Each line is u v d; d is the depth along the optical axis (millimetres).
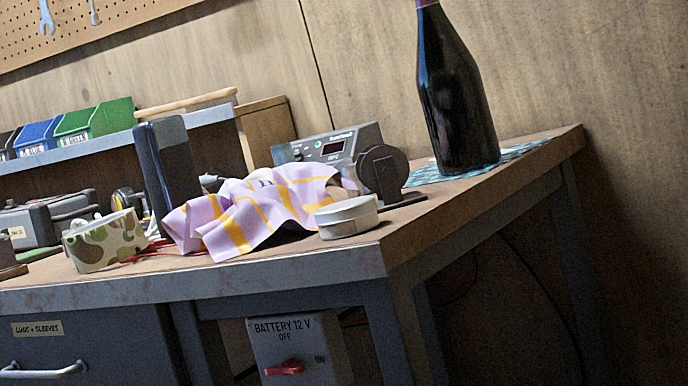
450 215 1132
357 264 1027
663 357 1455
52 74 2228
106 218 1414
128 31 2073
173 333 1253
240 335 1343
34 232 1816
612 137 1484
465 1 1616
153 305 1239
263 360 1158
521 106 1574
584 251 1457
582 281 1457
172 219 1280
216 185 1974
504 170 1264
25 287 1364
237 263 1125
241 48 1902
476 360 1662
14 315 1416
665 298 1448
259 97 1888
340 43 1769
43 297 1340
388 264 1014
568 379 1559
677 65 1411
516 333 1612
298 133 1843
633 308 1482
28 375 1348
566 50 1518
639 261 1471
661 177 1440
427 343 1634
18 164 2086
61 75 2210
